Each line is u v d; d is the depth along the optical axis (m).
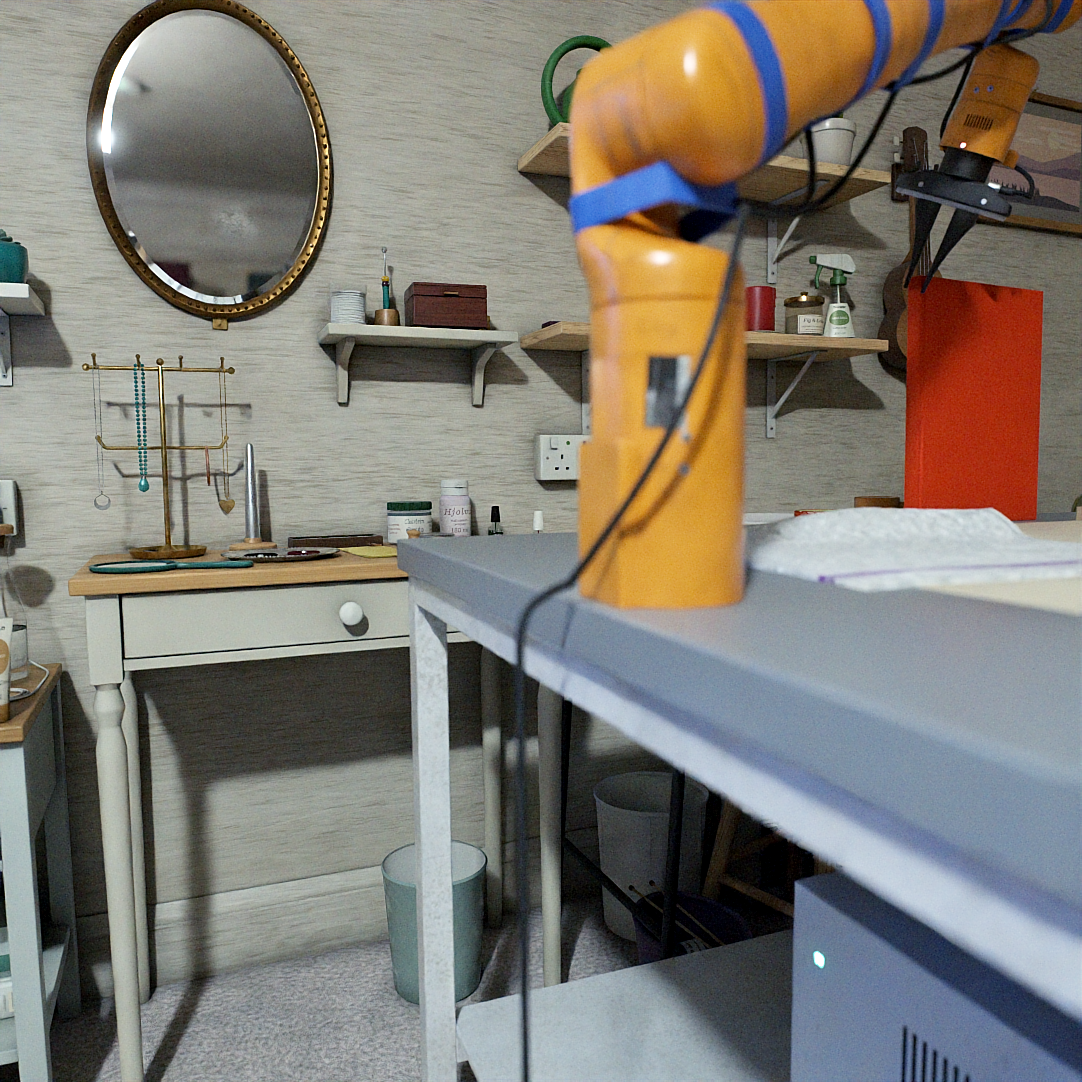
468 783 1.715
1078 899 0.224
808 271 1.928
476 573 0.716
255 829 1.568
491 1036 1.012
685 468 0.487
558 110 1.567
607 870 1.664
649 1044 0.994
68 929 1.396
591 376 0.525
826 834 0.333
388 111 1.564
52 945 1.345
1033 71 0.959
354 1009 1.440
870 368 2.012
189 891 1.532
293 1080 1.270
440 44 1.590
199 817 1.530
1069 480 2.287
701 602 0.497
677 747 0.438
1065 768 0.230
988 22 0.714
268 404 1.524
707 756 0.412
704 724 0.413
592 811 1.823
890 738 0.285
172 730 1.503
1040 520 1.200
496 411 1.681
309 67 1.508
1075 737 0.256
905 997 0.669
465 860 1.571
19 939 1.085
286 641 1.216
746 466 1.904
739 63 0.464
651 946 1.402
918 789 0.275
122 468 1.445
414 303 1.500
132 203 1.412
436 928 1.013
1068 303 2.240
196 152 1.442
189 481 1.485
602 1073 0.947
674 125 0.467
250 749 1.555
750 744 0.378
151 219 1.425
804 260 1.922
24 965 1.089
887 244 2.005
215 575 1.162
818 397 1.963
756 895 1.485
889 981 0.685
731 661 0.371
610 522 0.483
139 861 1.437
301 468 1.553
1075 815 0.224
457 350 1.644
